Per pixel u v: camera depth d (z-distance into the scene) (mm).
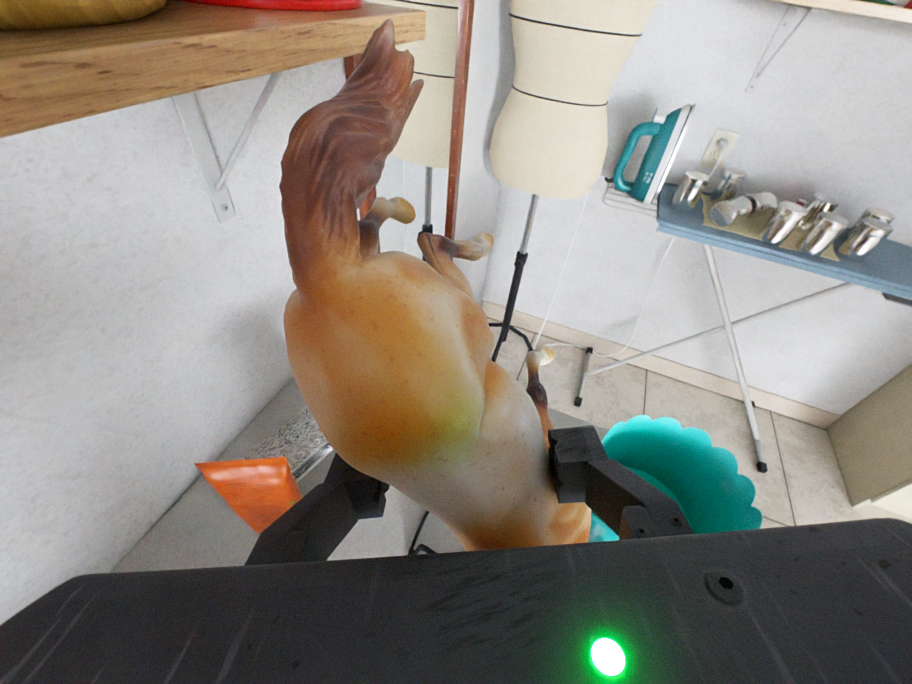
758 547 74
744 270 1432
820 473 1551
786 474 1534
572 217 1546
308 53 222
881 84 1000
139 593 81
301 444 531
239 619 74
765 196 1116
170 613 76
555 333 1950
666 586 70
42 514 353
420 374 84
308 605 75
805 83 1054
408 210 181
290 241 86
